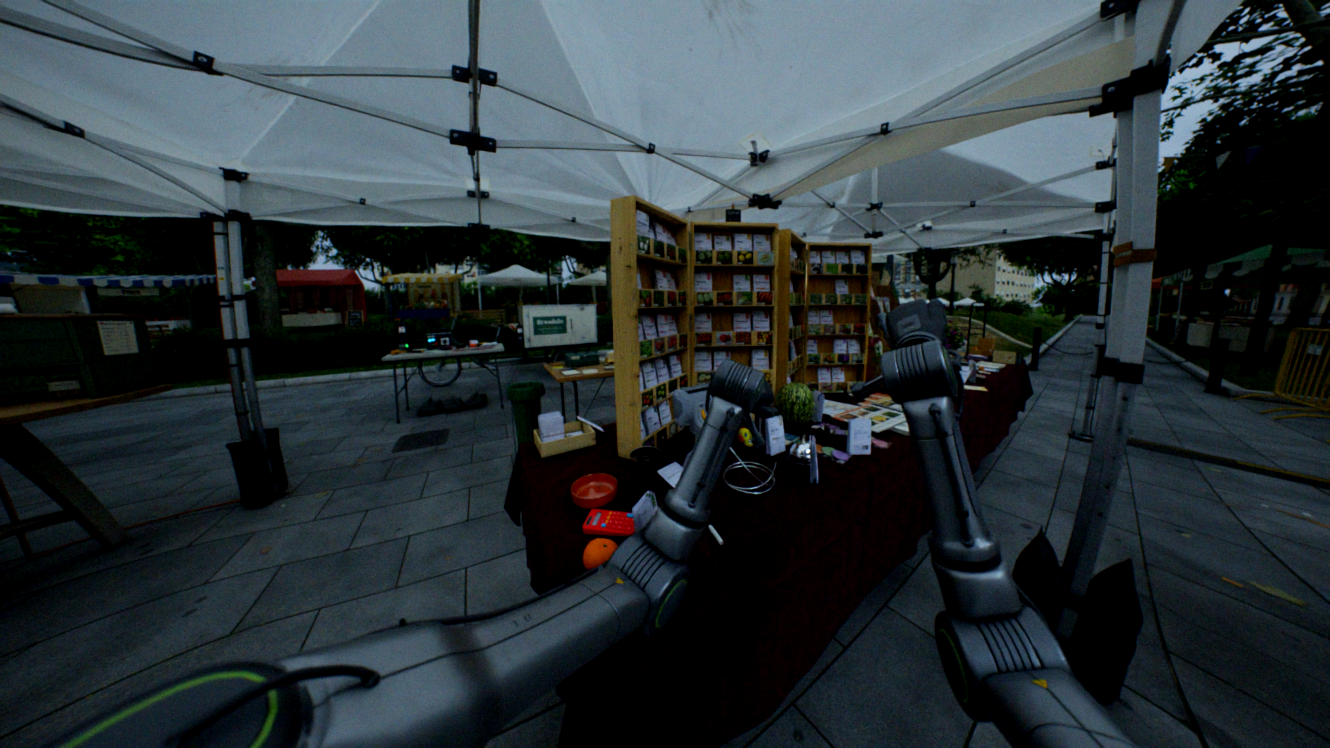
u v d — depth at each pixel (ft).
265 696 0.401
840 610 2.896
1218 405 9.883
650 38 4.370
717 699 1.990
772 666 2.250
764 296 4.190
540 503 2.553
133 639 2.899
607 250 31.573
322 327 40.050
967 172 8.679
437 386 15.314
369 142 5.464
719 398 1.655
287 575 3.874
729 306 4.178
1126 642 2.277
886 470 3.167
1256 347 12.616
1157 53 1.823
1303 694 2.522
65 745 0.337
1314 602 3.266
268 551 4.234
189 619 3.076
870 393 5.605
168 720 0.352
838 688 2.937
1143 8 2.005
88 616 3.155
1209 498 5.015
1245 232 39.293
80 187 4.087
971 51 3.126
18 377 14.027
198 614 3.134
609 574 1.266
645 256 3.223
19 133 2.771
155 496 5.211
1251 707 2.402
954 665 0.913
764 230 4.298
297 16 3.171
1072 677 0.735
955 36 3.043
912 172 9.589
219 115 3.782
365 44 4.061
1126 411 2.353
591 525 2.229
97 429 8.347
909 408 1.227
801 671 2.520
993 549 0.997
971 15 2.793
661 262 3.726
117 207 4.242
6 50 2.671
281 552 4.274
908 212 11.320
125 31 1.946
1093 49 2.376
